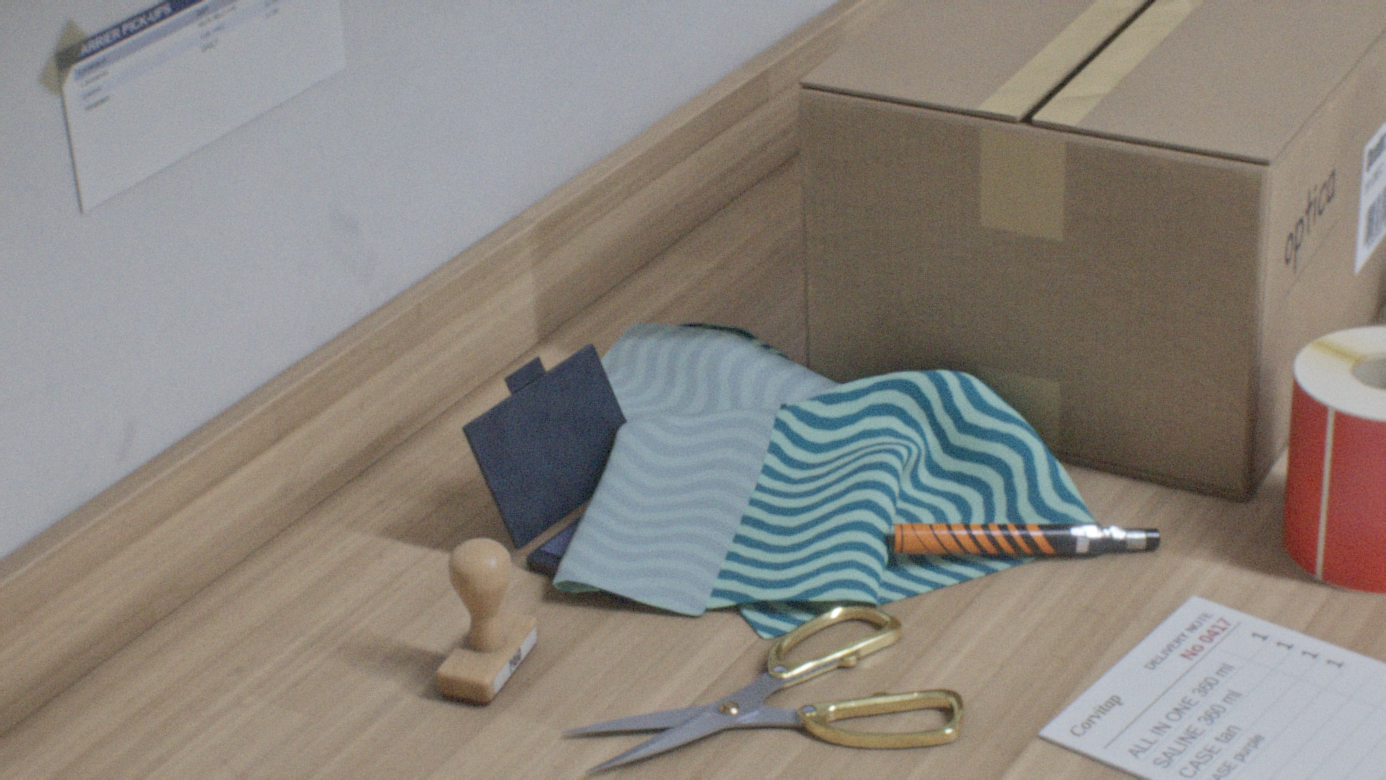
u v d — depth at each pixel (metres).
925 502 1.516
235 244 1.464
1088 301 1.496
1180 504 1.507
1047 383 1.533
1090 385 1.519
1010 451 1.515
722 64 1.863
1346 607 1.412
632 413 1.589
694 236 1.830
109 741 1.356
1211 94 1.484
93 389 1.393
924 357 1.566
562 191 1.710
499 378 1.668
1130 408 1.513
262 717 1.368
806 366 1.611
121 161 1.371
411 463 1.583
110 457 1.416
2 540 1.361
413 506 1.541
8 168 1.307
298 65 1.473
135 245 1.396
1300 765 1.294
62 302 1.359
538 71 1.674
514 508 1.475
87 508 1.397
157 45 1.375
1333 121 1.500
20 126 1.308
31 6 1.296
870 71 1.533
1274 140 1.428
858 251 1.555
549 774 1.317
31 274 1.336
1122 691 1.352
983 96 1.495
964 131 1.486
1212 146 1.424
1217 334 1.466
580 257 1.725
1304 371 1.417
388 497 1.550
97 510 1.395
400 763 1.330
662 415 1.589
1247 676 1.358
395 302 1.586
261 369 1.507
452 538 1.509
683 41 1.812
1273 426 1.517
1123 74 1.512
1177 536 1.479
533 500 1.485
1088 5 1.607
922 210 1.522
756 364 1.613
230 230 1.458
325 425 1.535
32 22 1.299
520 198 1.688
